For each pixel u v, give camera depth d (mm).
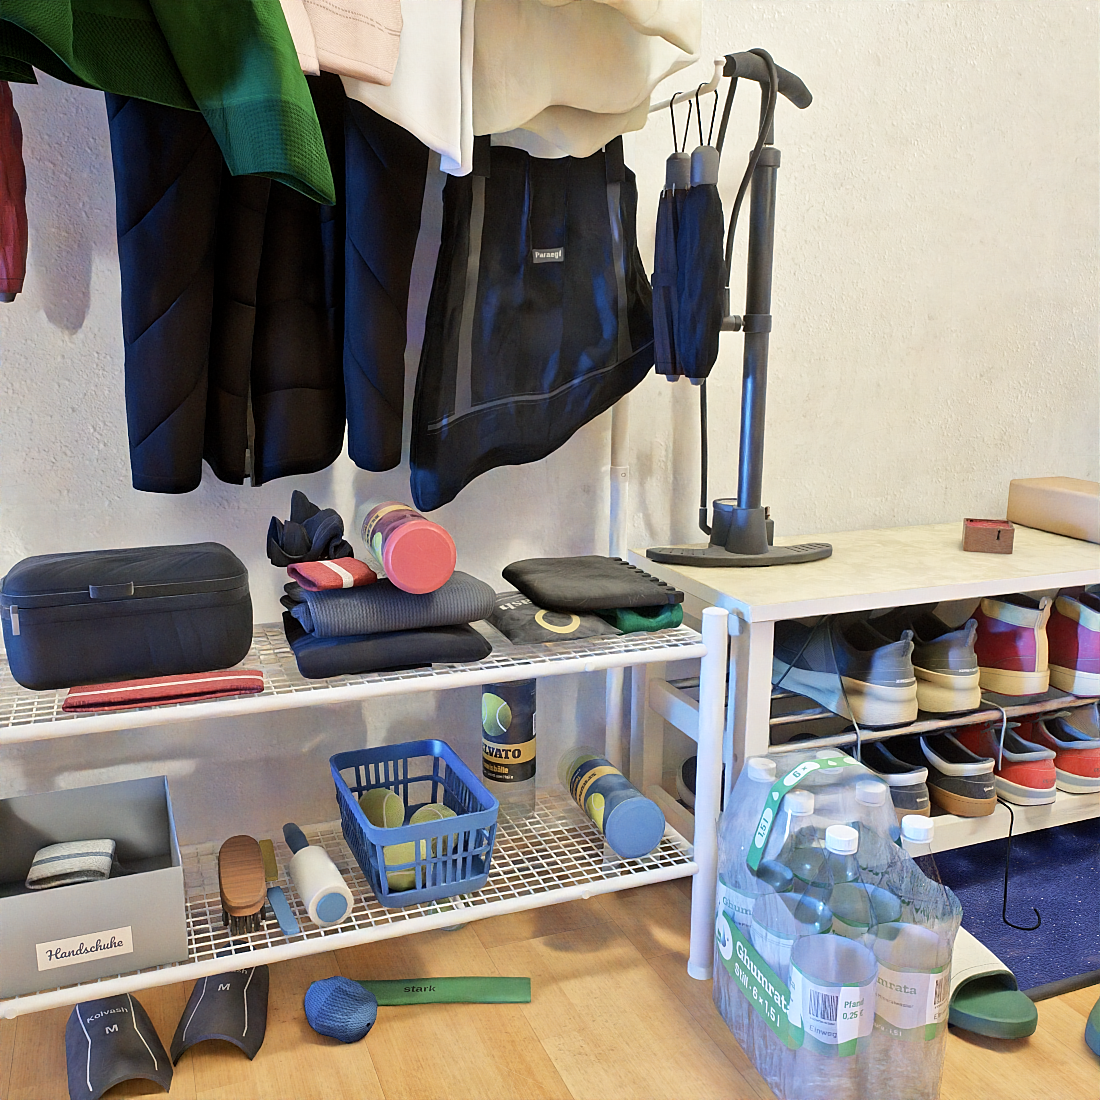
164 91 891
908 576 1446
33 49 862
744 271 1610
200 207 1186
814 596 1340
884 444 1770
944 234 1731
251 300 1245
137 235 1161
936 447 1811
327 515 1307
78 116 1249
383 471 1326
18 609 1091
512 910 1278
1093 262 1857
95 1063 1184
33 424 1296
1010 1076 1222
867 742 1553
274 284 1262
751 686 1339
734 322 1444
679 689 1637
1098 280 1870
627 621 1322
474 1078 1213
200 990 1323
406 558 1144
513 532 1556
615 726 1601
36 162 1242
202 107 902
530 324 1370
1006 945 1466
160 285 1184
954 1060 1247
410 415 1465
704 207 1290
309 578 1144
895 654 1430
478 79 1199
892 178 1674
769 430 1682
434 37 1141
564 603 1294
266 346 1276
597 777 1451
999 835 1569
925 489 1820
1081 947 1461
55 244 1266
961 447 1831
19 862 1310
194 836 1470
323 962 1428
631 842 1370
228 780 1472
